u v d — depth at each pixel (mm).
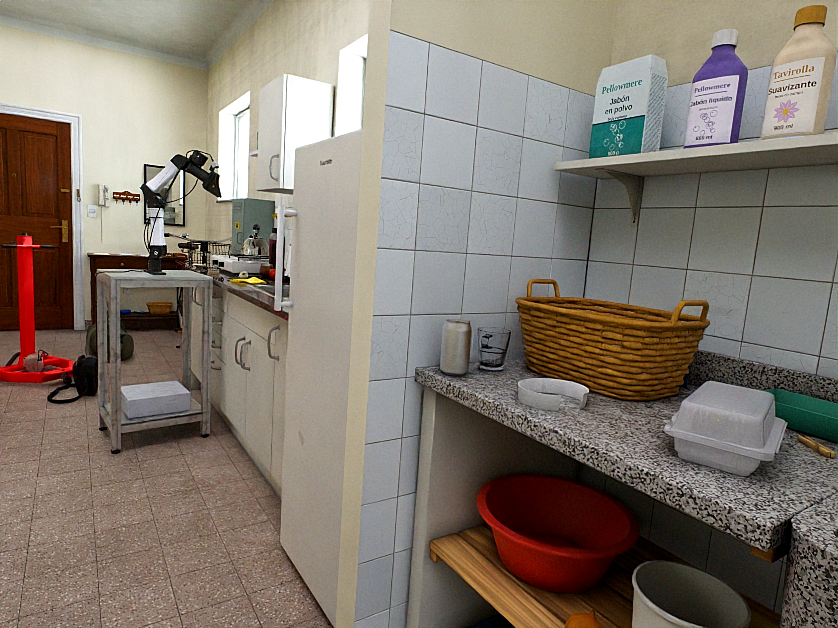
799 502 666
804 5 1070
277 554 1916
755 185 1152
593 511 1289
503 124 1283
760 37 1139
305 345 1668
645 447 818
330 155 1485
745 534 625
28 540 1891
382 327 1182
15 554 1809
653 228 1356
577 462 1542
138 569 1779
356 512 1246
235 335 2659
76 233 5265
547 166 1385
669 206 1319
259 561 1868
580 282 1529
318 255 1568
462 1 1166
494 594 1088
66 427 2916
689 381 1250
